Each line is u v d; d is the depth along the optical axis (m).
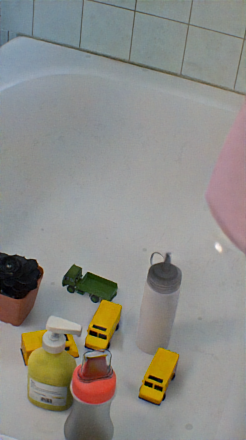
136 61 1.378
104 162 1.396
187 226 1.364
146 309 1.103
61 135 1.381
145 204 1.385
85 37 1.389
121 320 1.212
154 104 1.327
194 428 1.043
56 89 1.337
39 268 1.181
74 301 1.236
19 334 1.160
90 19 1.364
